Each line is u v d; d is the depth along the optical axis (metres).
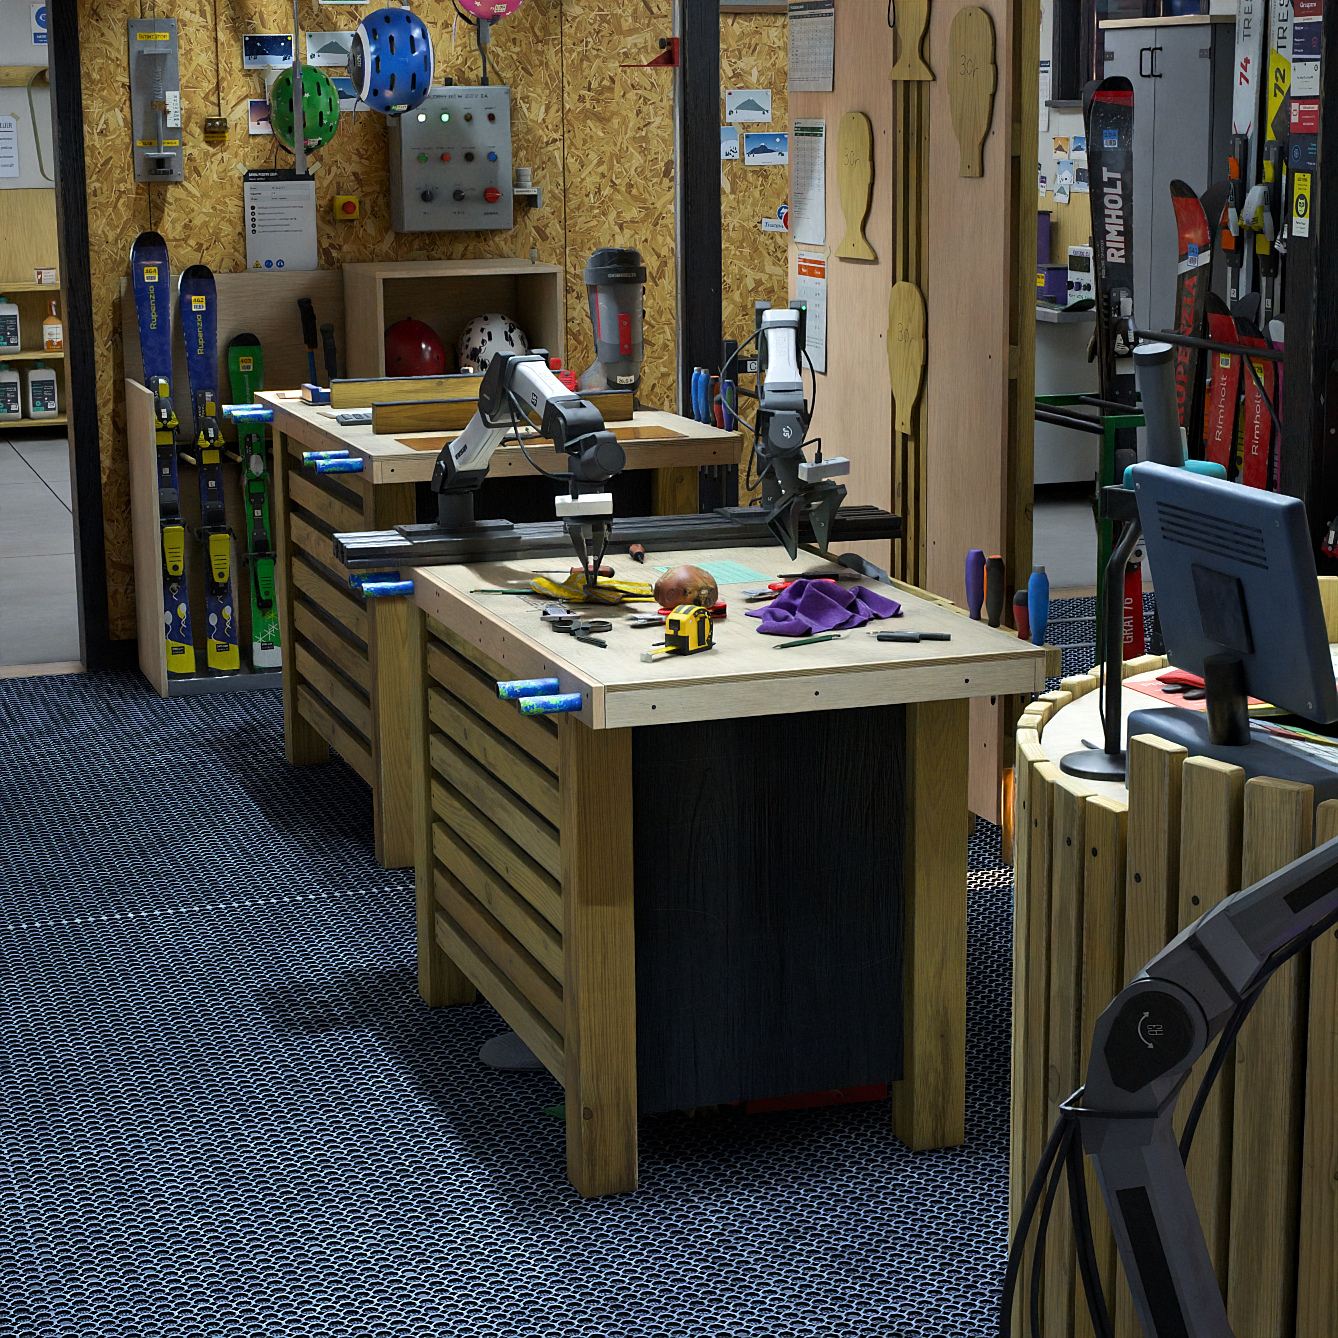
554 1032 4.475
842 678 4.062
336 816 6.562
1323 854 1.574
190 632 8.084
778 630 4.279
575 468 4.548
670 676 3.997
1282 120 5.251
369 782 6.270
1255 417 5.047
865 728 4.326
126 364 8.098
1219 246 9.871
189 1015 5.159
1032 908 2.667
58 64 7.901
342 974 5.391
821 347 6.761
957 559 6.115
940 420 6.144
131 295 8.065
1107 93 6.455
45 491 12.023
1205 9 10.622
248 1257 4.089
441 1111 4.661
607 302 6.447
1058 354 11.109
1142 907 2.440
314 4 8.107
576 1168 4.301
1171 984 1.602
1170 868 2.406
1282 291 5.300
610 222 8.517
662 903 4.271
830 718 4.303
